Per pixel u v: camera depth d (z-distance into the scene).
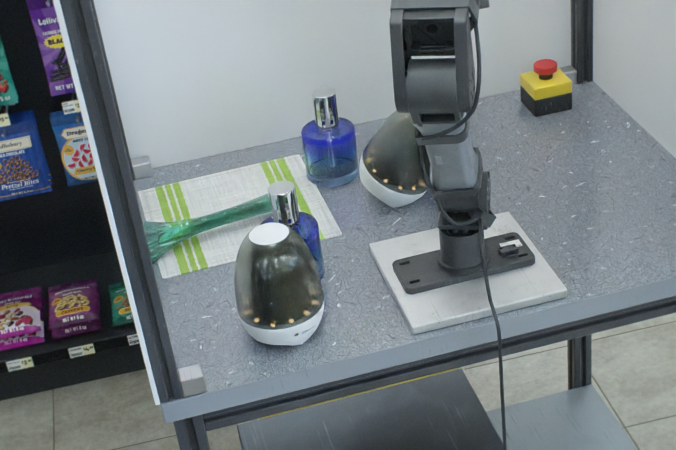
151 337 1.447
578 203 1.793
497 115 2.059
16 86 2.983
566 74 2.110
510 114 2.057
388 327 1.585
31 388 3.003
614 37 1.998
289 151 2.028
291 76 2.008
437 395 2.062
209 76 1.971
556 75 2.043
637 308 1.638
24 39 2.927
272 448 1.993
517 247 1.669
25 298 3.018
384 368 1.565
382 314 1.610
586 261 1.664
